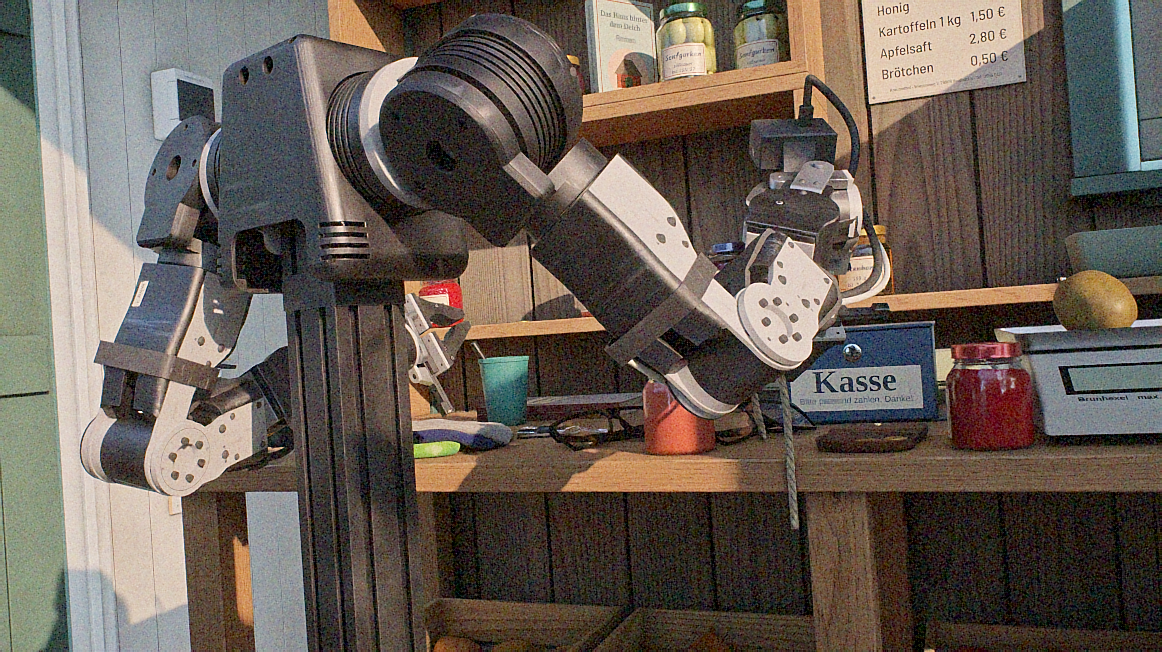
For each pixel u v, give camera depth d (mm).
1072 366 886
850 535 890
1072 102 1333
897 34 1427
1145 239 1170
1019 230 1376
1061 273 1357
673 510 1574
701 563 1558
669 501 1577
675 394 618
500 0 1677
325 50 624
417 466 1043
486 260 1696
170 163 762
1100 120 1320
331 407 662
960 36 1395
